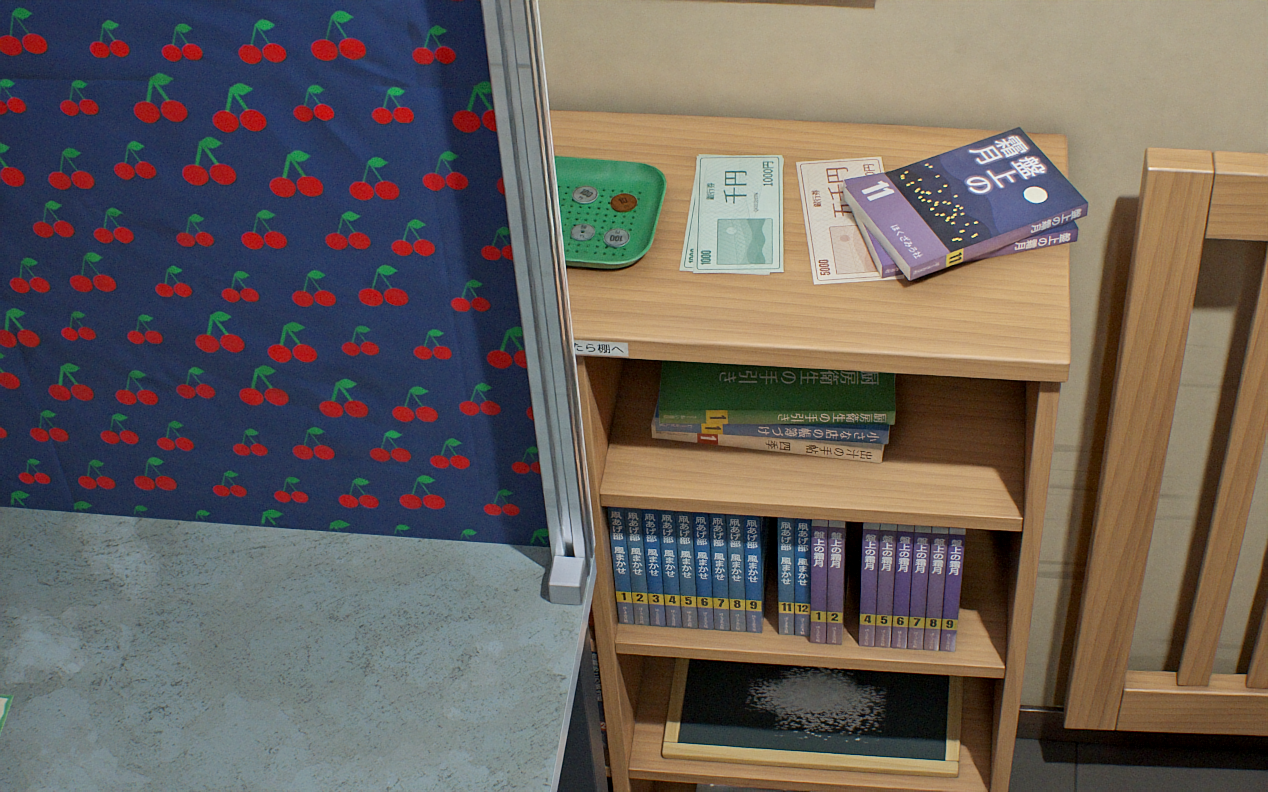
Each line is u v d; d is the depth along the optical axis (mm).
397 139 1555
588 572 1841
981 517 1944
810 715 2331
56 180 1626
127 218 1646
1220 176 1882
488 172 1568
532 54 1451
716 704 2348
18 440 1859
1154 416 2109
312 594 1847
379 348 1716
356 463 1821
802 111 2006
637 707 2357
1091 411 2242
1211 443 2254
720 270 1866
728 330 1819
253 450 1827
